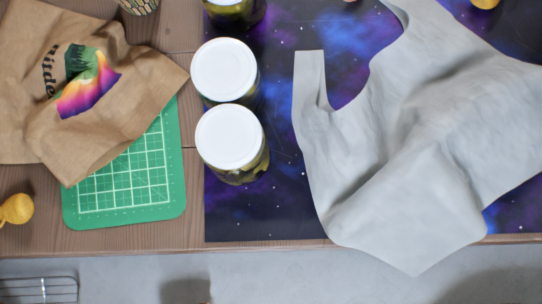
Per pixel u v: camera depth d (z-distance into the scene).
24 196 1.344
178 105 1.387
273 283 1.402
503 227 1.310
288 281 1.401
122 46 1.400
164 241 1.347
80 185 1.372
